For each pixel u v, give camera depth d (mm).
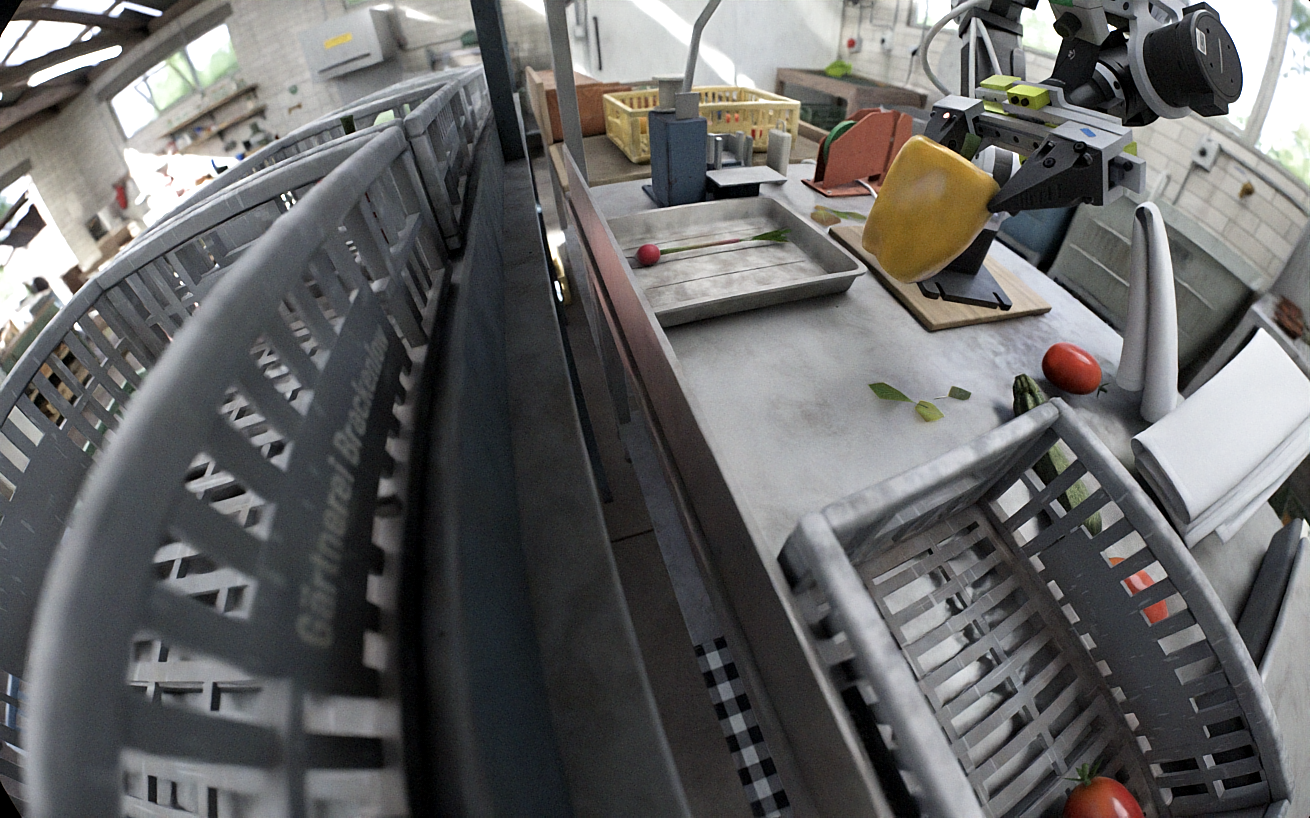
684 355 400
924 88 2103
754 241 552
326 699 110
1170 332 256
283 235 93
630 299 329
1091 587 177
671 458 322
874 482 299
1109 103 160
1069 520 191
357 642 97
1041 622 204
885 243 258
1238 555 197
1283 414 157
